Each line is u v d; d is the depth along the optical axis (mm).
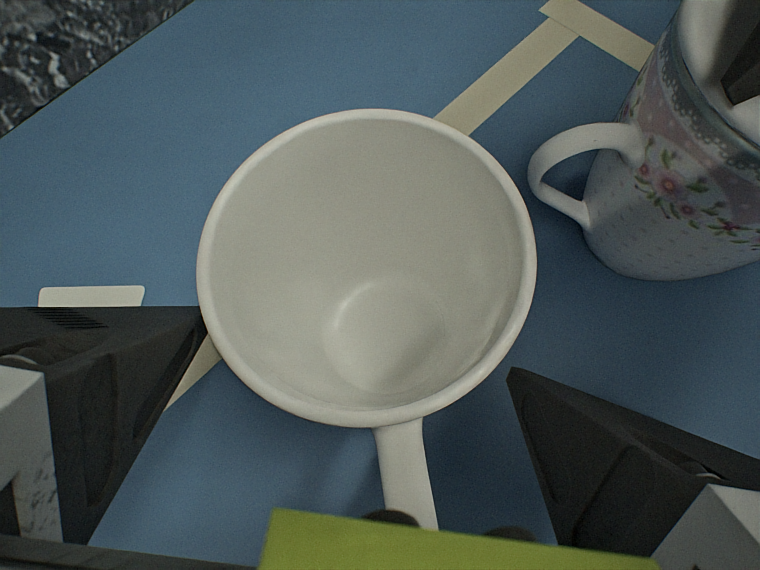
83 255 224
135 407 73
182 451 189
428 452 183
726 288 198
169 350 84
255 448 188
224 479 184
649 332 194
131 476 187
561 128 232
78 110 257
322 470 183
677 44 114
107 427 66
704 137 110
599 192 168
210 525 179
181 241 224
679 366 188
